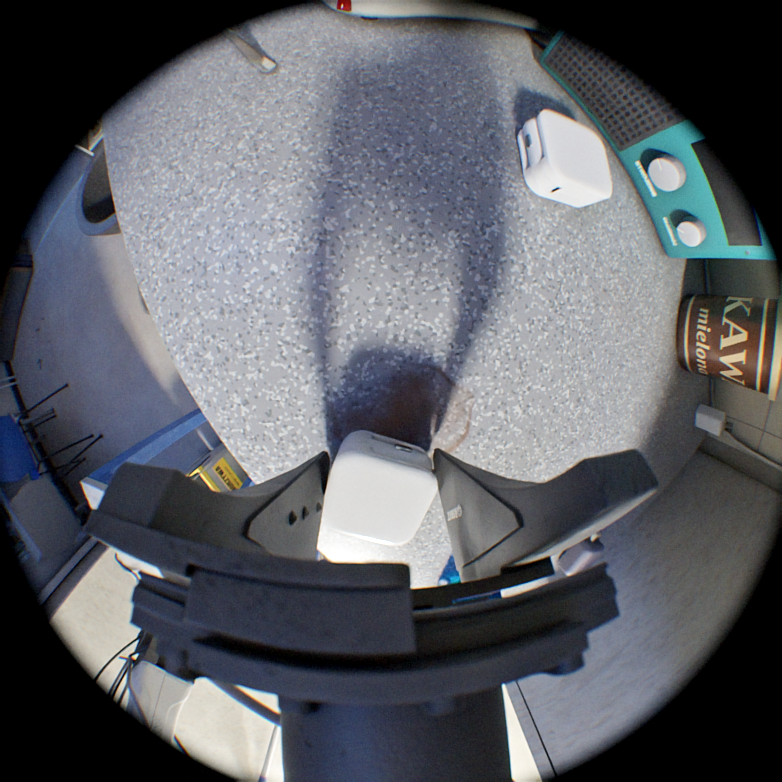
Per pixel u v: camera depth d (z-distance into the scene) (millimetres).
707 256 85
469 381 149
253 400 138
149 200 86
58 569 565
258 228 109
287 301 124
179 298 113
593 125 93
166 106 56
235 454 146
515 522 57
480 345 144
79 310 708
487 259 129
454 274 130
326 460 139
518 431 164
